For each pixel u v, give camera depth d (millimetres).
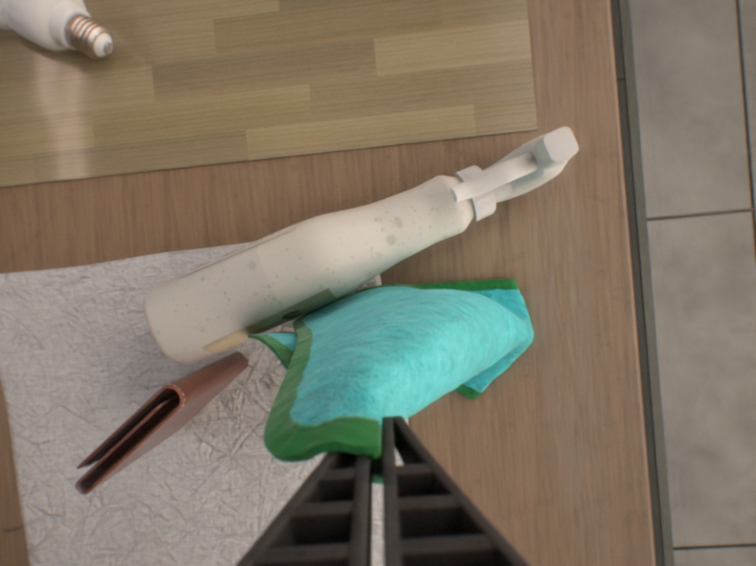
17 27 341
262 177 373
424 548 59
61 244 385
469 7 358
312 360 140
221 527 380
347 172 368
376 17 363
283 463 376
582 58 355
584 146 356
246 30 370
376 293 318
